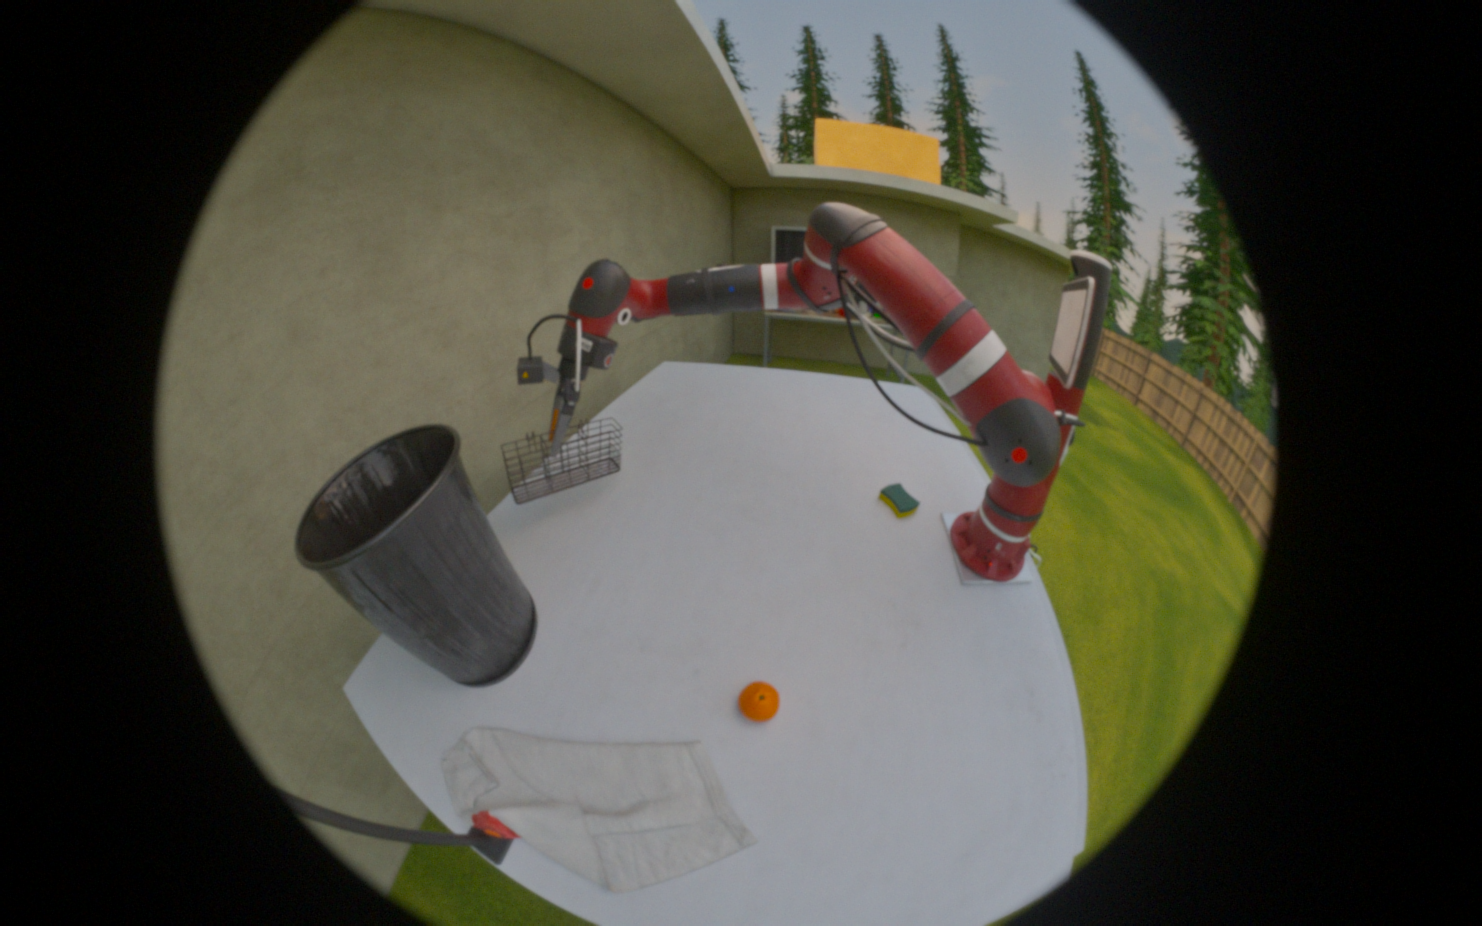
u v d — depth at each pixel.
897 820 0.153
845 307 0.414
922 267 0.309
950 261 3.141
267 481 0.191
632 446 0.922
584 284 0.452
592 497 0.728
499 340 0.919
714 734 0.305
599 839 0.155
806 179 2.851
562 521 0.655
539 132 0.744
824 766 0.250
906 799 0.177
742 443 0.924
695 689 0.364
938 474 0.758
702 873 0.126
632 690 0.358
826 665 0.383
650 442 0.939
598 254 1.358
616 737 0.293
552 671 0.367
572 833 0.150
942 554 0.531
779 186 3.293
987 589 0.435
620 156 1.272
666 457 0.870
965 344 0.288
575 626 0.442
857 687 0.344
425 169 0.424
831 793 0.214
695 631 0.448
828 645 0.412
